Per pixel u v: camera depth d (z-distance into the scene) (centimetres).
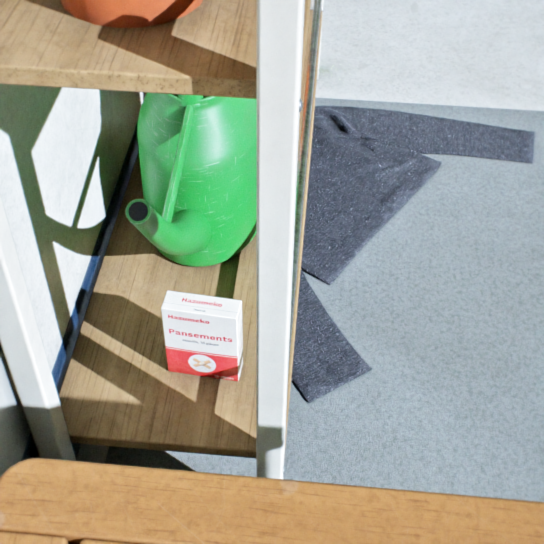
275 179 52.1
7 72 51.3
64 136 81.9
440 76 151.4
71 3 54.6
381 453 95.0
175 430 80.6
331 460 94.3
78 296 90.4
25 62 51.3
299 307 110.4
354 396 100.7
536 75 151.9
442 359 104.8
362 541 43.2
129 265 96.6
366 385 101.8
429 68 153.3
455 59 155.6
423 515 44.3
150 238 70.3
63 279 84.9
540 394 101.1
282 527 43.7
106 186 99.4
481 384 102.1
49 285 80.5
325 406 99.6
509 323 109.2
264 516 44.2
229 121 87.3
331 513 44.3
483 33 162.5
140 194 105.7
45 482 45.5
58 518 44.0
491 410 99.4
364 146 135.4
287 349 64.1
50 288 80.9
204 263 95.6
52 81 51.5
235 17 55.5
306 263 116.0
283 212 54.0
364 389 101.4
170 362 84.5
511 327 108.7
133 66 51.1
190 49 52.6
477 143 136.3
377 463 94.1
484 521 44.1
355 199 126.0
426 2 171.3
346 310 110.6
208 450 79.7
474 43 159.8
